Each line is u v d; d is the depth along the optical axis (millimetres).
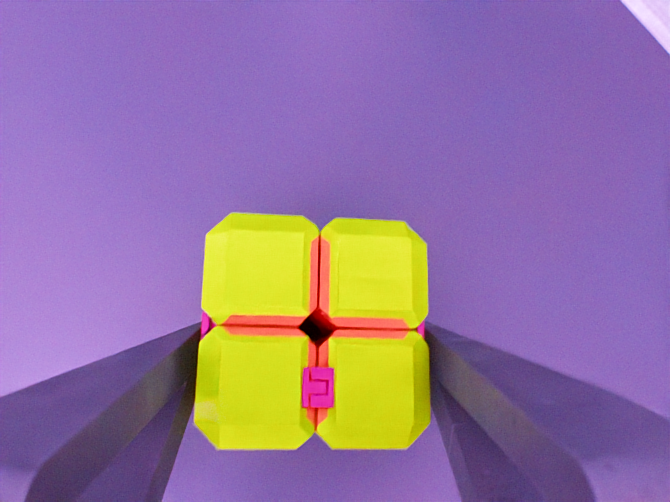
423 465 165
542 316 180
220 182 176
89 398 90
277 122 183
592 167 194
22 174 169
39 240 165
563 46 203
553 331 180
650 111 202
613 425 81
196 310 167
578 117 198
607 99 201
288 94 185
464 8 201
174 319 165
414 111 190
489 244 183
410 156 186
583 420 83
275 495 159
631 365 181
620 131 199
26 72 175
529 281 182
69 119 174
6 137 170
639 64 206
